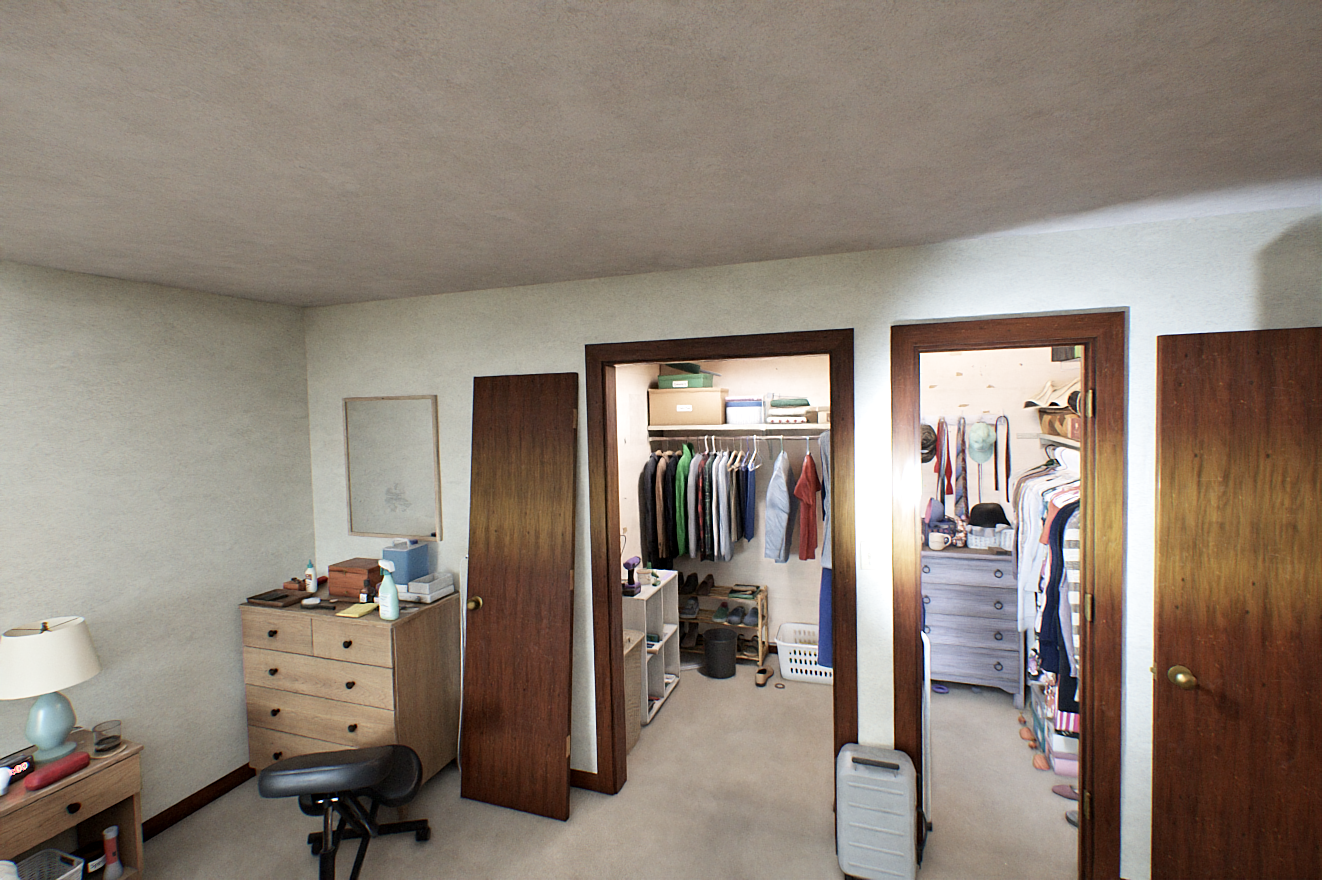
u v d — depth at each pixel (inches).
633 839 102.78
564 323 113.75
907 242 91.04
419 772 100.07
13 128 48.88
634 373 165.83
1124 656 86.55
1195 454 76.73
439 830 106.11
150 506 106.61
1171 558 78.08
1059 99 48.21
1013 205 74.64
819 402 170.06
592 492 112.84
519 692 111.91
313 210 70.34
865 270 95.64
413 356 125.77
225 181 61.00
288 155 55.22
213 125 49.17
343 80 42.97
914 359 93.89
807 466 153.17
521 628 112.56
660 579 151.95
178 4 34.64
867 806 90.44
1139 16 37.85
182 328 111.72
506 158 57.03
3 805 77.00
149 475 106.50
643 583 147.23
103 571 100.11
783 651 159.85
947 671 147.46
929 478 161.52
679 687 157.64
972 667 145.60
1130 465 85.22
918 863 92.24
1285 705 74.93
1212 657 77.15
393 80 43.13
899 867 89.33
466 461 122.62
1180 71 44.44
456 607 122.16
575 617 115.98
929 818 103.96
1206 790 78.03
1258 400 74.38
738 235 85.06
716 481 160.59
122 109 46.28
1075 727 110.59
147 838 105.35
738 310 102.67
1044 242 87.39
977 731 133.51
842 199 70.90
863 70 43.29
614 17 36.72
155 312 107.59
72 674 86.32
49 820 80.53
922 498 162.33
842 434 97.43
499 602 114.46
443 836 104.60
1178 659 78.35
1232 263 80.38
